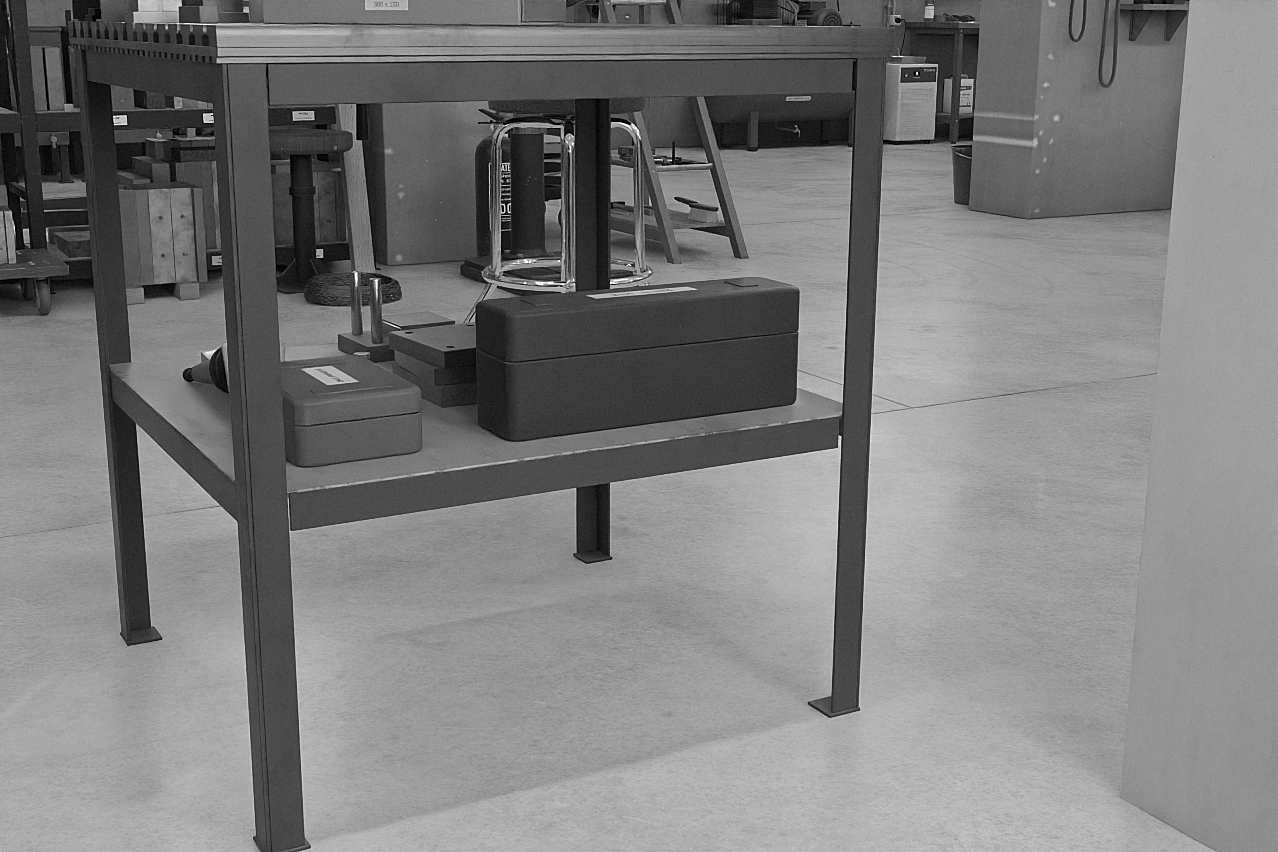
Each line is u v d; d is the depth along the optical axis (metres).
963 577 2.556
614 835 1.743
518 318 1.771
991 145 7.282
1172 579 1.726
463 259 5.828
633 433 1.850
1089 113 7.175
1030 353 4.275
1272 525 1.601
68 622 2.344
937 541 2.731
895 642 2.288
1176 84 7.401
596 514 2.645
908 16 11.724
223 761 1.911
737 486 3.045
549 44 1.639
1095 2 7.049
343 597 2.452
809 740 1.975
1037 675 2.175
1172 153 7.486
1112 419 3.573
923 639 2.299
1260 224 1.572
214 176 5.334
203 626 2.332
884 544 2.714
